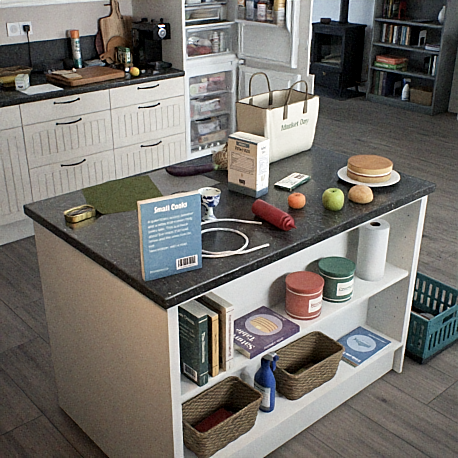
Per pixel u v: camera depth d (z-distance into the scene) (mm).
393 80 7252
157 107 4365
